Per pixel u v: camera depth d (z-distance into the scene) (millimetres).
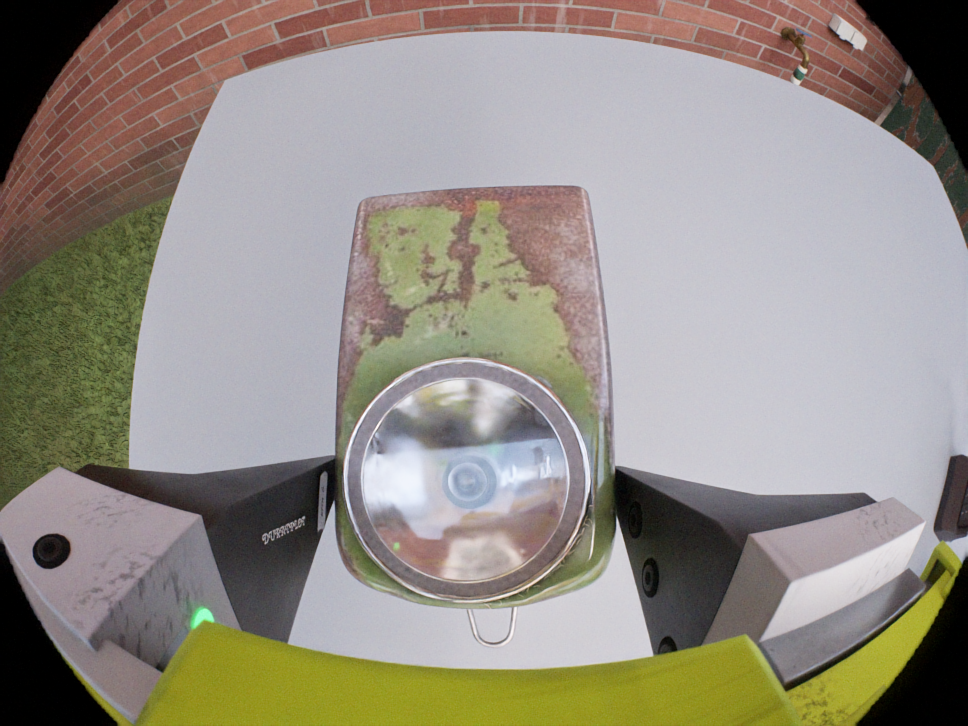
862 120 308
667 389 230
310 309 243
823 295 245
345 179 265
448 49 301
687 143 274
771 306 242
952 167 524
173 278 251
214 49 766
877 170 285
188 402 229
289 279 248
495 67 293
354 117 281
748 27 796
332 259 250
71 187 985
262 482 67
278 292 246
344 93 289
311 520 83
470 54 298
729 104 290
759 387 230
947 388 225
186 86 854
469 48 301
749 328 239
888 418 222
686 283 245
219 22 680
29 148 572
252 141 280
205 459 221
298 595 71
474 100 282
